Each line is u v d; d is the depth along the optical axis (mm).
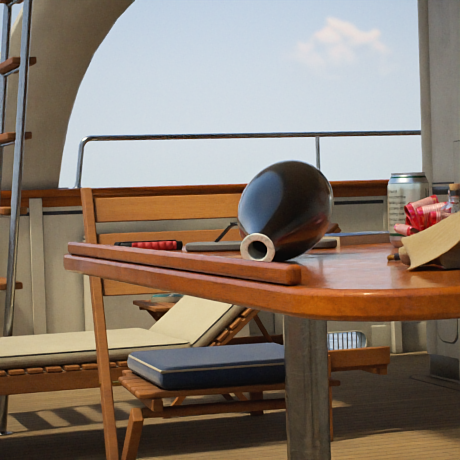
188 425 4954
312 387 2337
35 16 6058
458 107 5603
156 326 4858
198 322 4566
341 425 4853
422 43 5940
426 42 5927
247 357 2725
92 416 5225
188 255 1736
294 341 2340
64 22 6111
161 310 5064
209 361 2679
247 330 6426
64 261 2403
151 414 2675
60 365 4308
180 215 3114
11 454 4500
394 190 2223
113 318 6209
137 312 6247
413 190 2212
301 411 2339
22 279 6280
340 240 2383
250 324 6655
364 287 1362
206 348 2905
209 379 2631
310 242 1900
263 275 1478
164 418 5123
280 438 4636
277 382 2678
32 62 4925
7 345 4449
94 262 2194
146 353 2848
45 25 6088
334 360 4567
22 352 4241
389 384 5824
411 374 6112
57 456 4440
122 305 6223
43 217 6308
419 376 6029
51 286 6325
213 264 1637
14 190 4884
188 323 4632
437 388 5665
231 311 4489
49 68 6169
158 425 4974
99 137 6468
